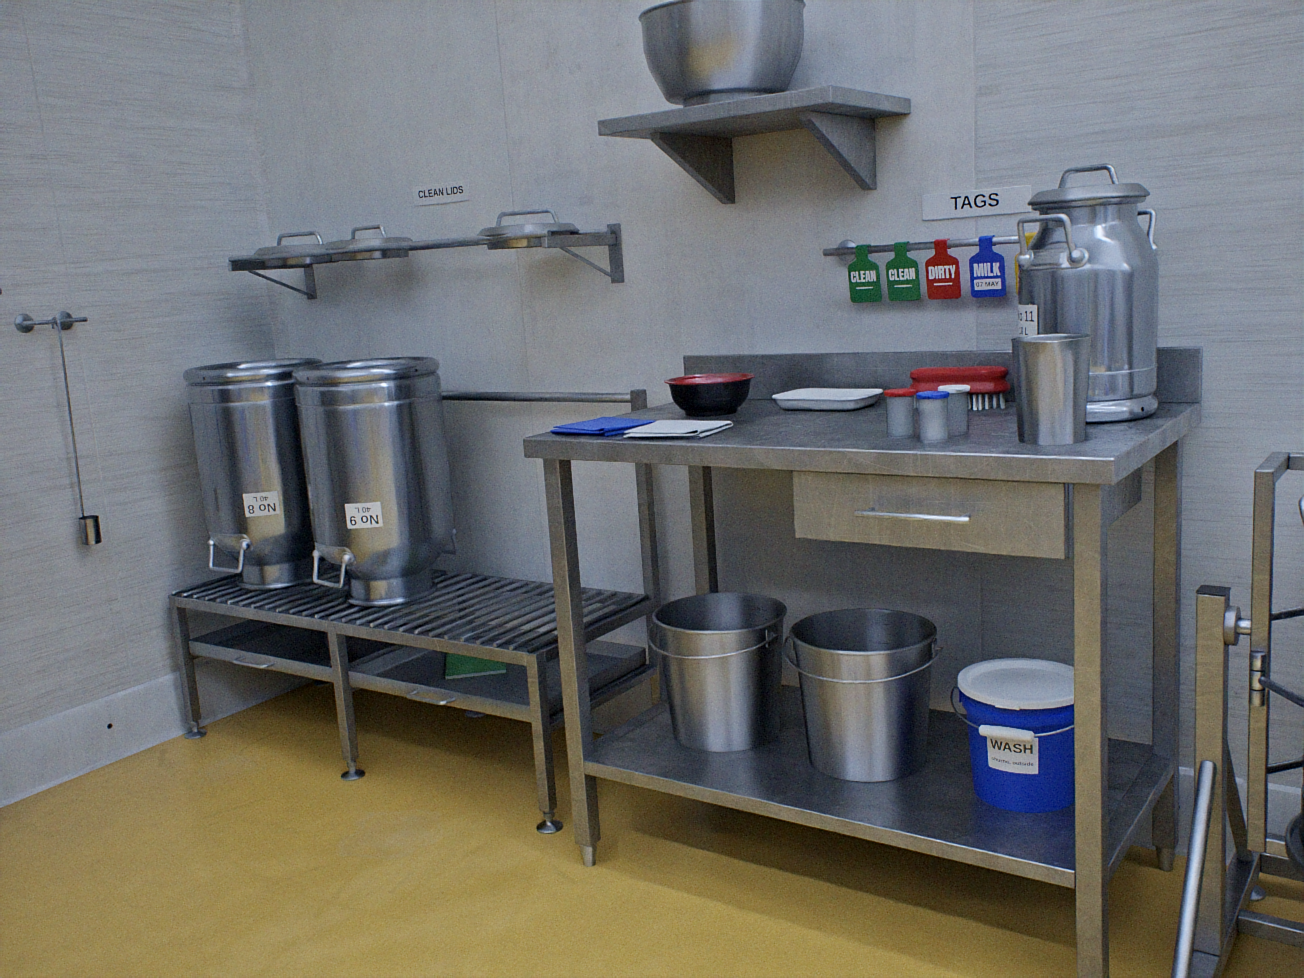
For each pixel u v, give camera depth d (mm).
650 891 2394
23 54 2998
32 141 3024
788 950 2164
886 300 2555
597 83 2855
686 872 2458
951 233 2451
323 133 3392
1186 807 2395
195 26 3375
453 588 3160
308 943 2296
